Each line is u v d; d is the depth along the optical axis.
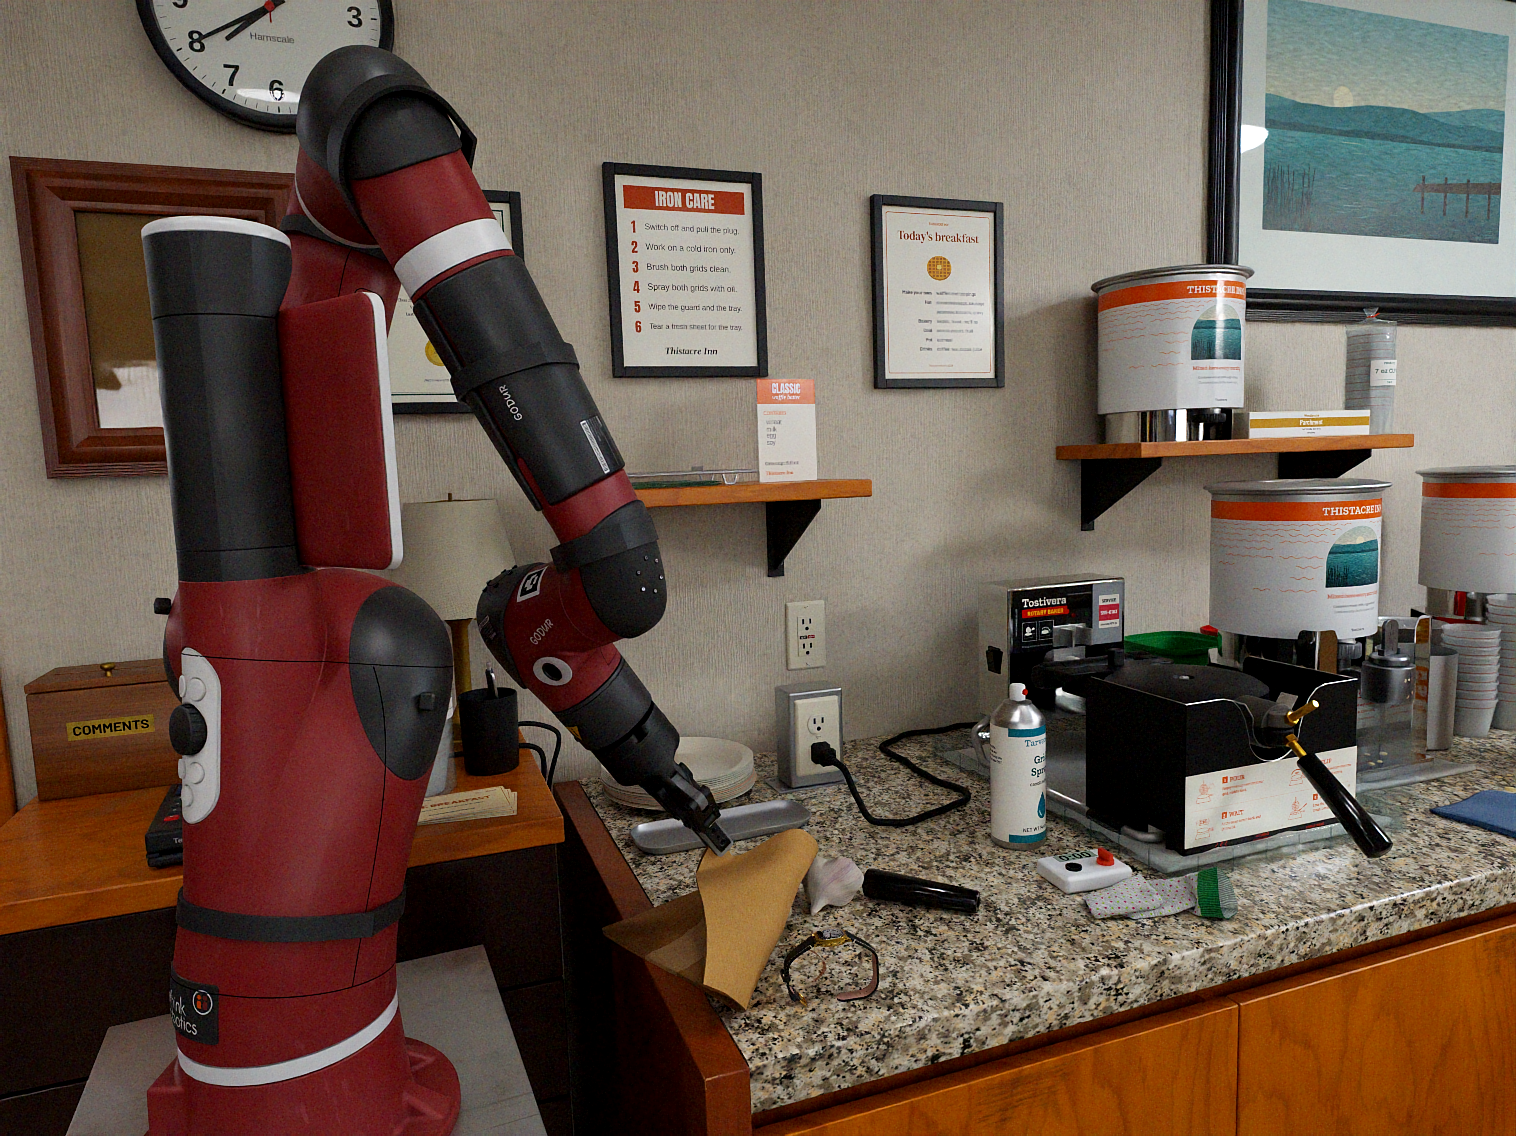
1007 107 1.678
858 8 1.567
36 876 0.942
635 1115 1.061
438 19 1.356
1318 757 1.201
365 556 0.587
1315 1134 1.039
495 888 1.049
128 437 1.251
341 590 0.691
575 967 1.420
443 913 1.032
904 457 1.673
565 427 0.751
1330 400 1.999
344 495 0.589
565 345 0.765
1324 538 1.409
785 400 1.453
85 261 1.232
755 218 1.525
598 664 0.885
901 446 1.669
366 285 0.867
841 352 1.614
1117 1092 0.936
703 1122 0.785
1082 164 1.740
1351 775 1.224
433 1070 0.733
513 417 0.742
